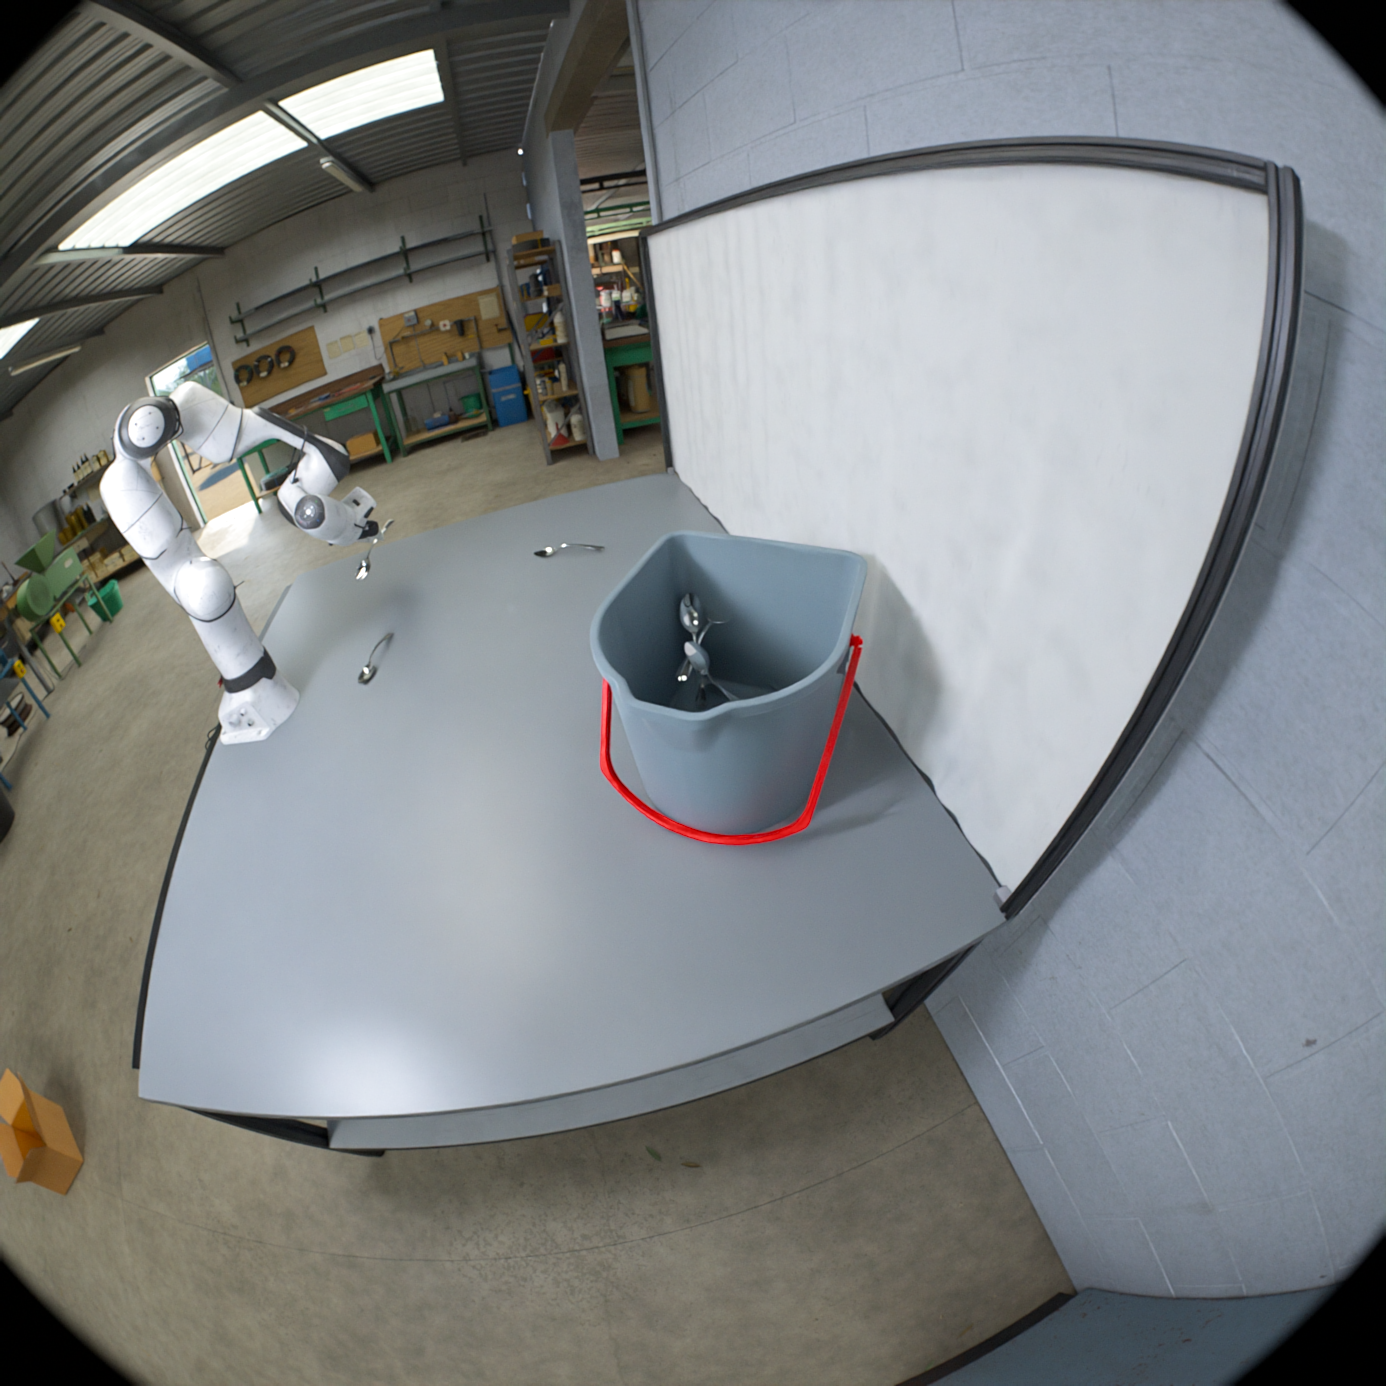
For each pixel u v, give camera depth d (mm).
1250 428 183
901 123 417
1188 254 178
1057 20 151
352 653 1119
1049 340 336
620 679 561
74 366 2902
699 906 634
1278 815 275
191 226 2193
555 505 1593
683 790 650
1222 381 203
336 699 1000
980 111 313
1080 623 404
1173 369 236
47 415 2975
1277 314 130
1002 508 469
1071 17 136
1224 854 339
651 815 714
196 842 726
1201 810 368
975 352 425
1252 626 291
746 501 1169
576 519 1495
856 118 473
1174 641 290
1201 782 367
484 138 3252
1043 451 390
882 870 640
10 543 3250
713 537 781
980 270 369
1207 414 225
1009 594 490
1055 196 252
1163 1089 377
